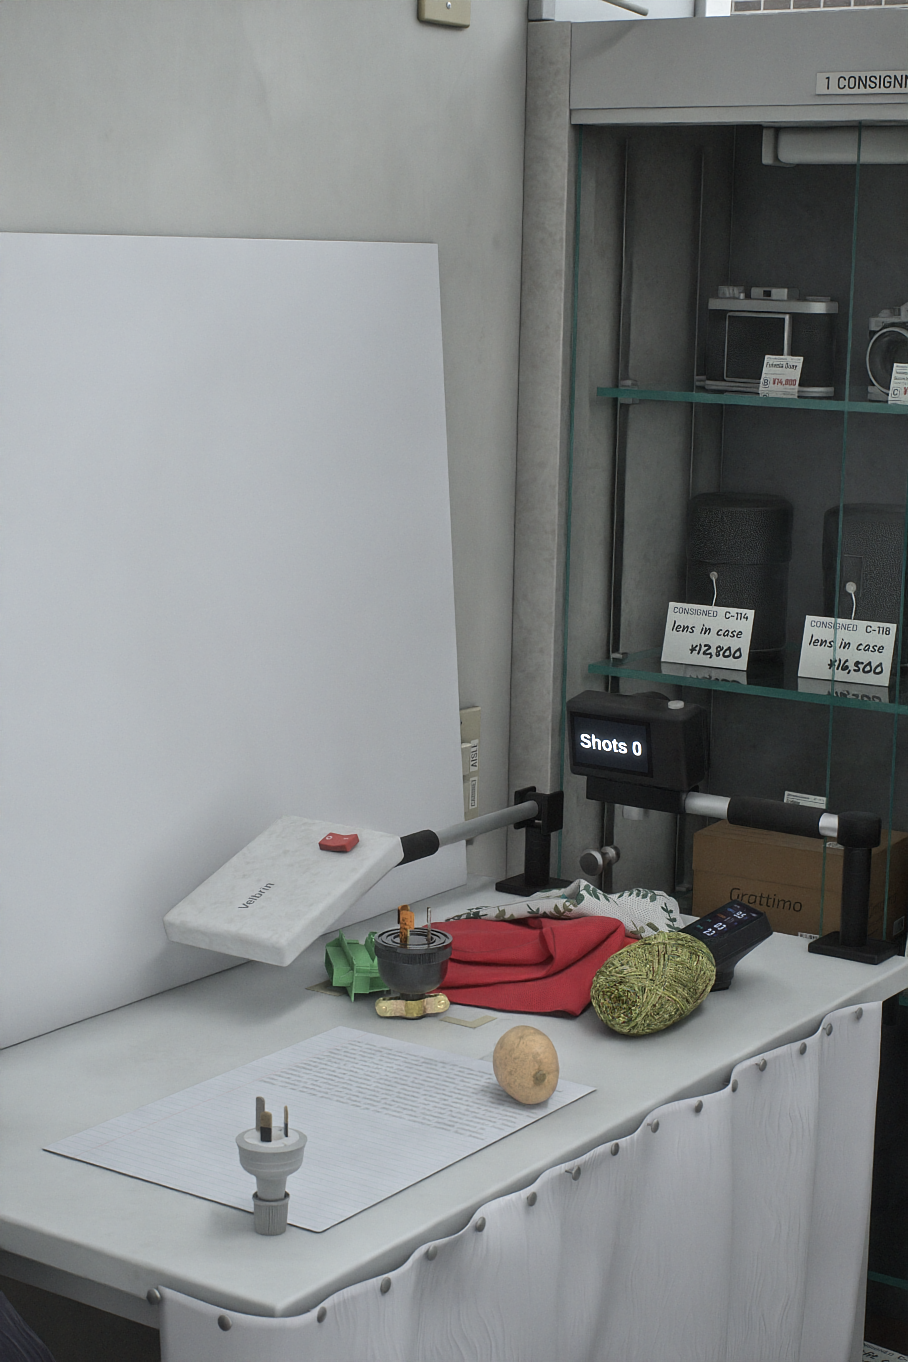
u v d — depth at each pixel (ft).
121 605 5.647
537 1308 4.743
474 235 6.812
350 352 6.336
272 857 5.790
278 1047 5.436
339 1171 4.699
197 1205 4.530
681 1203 5.214
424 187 6.589
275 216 6.081
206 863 5.931
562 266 6.944
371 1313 4.269
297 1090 5.147
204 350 5.858
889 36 6.298
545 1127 4.973
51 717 5.470
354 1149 4.816
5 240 5.300
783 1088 5.598
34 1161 4.730
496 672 7.170
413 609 6.609
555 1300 4.810
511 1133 4.935
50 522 5.445
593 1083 5.243
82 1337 5.969
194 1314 4.175
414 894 6.660
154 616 5.743
